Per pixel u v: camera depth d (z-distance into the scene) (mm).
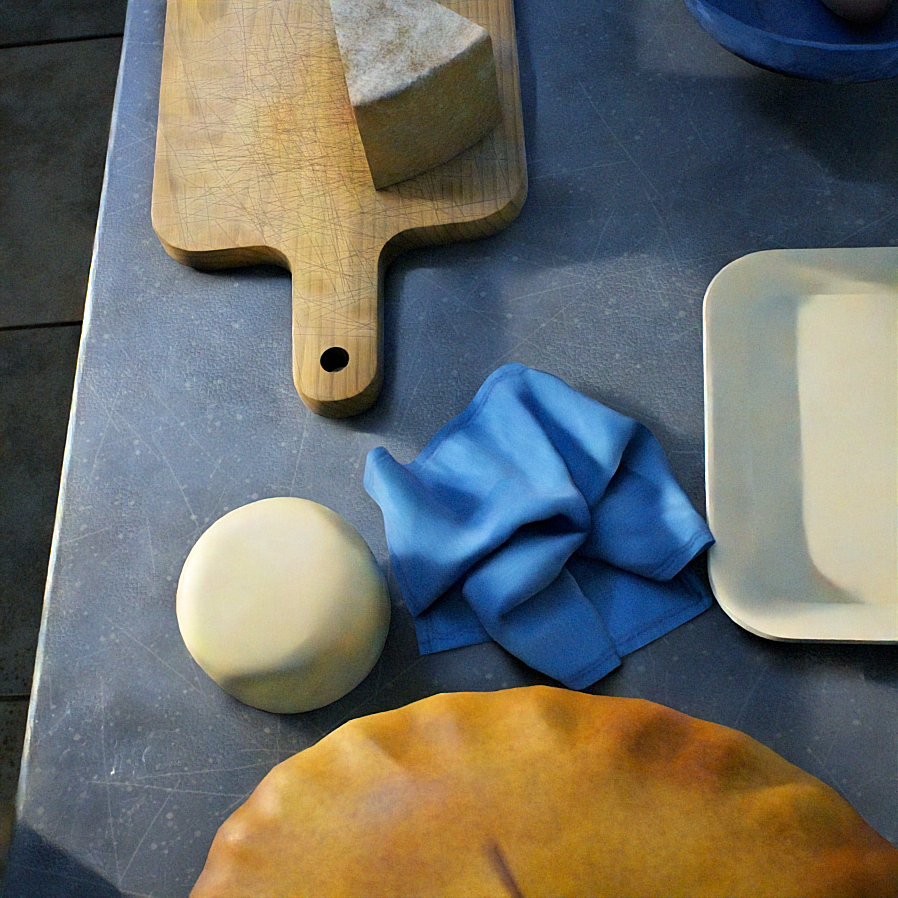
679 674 579
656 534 593
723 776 492
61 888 573
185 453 661
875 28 715
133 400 679
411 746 515
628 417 621
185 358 686
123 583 634
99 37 1963
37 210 1824
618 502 611
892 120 693
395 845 490
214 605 569
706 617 588
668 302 662
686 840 478
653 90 723
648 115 716
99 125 1878
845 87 706
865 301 640
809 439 612
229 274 706
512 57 723
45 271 1776
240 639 560
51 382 1696
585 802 488
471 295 680
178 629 619
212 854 512
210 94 740
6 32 1985
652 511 605
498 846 483
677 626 587
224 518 588
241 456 656
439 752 510
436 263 691
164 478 656
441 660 596
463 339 669
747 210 680
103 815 585
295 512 582
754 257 648
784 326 640
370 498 636
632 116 717
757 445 614
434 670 594
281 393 669
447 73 648
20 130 1894
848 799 546
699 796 488
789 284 649
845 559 585
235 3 768
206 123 731
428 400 656
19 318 1747
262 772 584
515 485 608
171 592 628
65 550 646
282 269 703
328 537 574
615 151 708
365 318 660
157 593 629
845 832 484
